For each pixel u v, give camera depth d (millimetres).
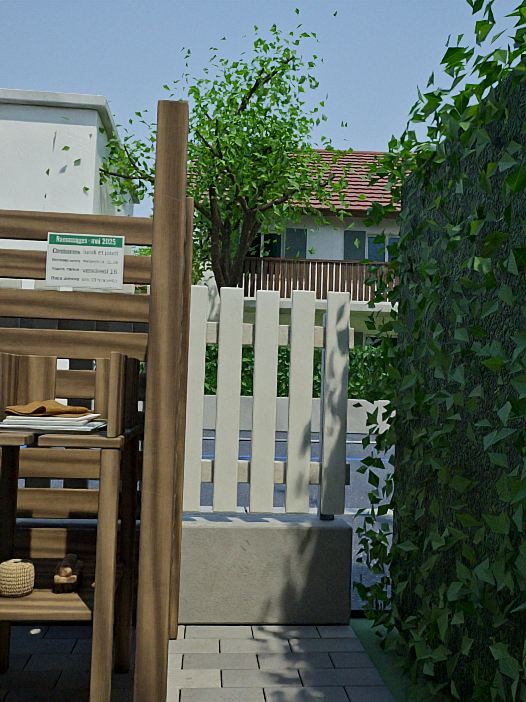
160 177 1249
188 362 2041
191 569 1980
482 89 1493
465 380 1274
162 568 1219
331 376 2081
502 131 1356
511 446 1265
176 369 1237
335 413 2077
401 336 2005
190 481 2026
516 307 1266
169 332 1238
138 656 1209
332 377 2081
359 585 2084
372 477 2035
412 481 1850
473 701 1394
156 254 1242
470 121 1339
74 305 1897
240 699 1517
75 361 2009
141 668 1208
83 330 2015
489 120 1259
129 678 1605
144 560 1217
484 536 1363
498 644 1106
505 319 1311
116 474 1275
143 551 1217
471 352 1391
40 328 2003
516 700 1209
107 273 1905
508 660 1081
